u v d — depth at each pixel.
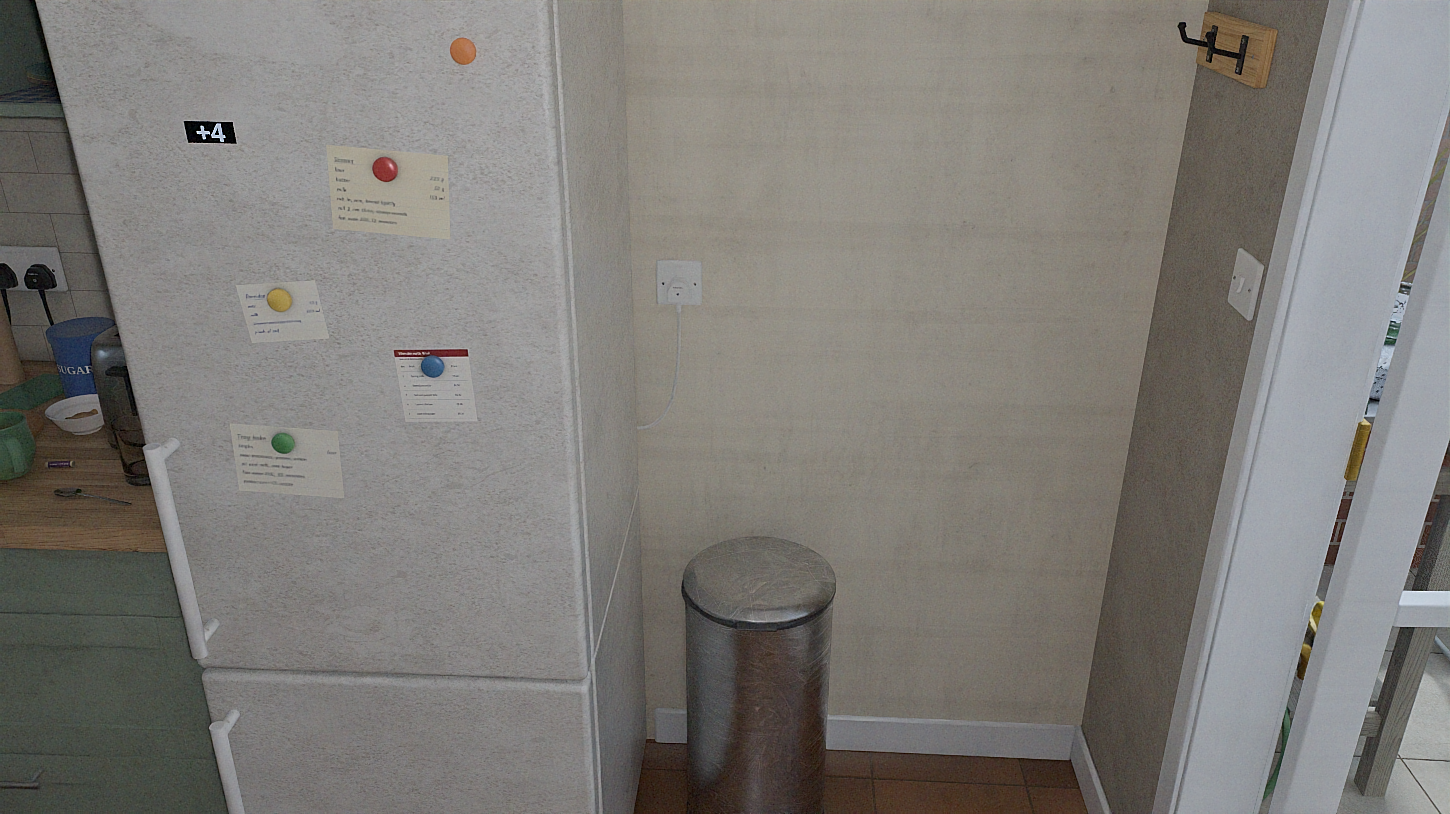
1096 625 2.384
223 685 1.735
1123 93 1.927
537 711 1.723
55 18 1.327
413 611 1.657
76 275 2.166
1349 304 1.518
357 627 1.675
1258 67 1.616
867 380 2.176
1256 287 1.624
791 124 1.979
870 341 2.142
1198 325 1.858
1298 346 1.546
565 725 1.732
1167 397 1.995
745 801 2.177
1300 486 1.635
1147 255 2.043
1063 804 2.404
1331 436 1.599
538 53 1.311
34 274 2.133
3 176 2.092
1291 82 1.548
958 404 2.187
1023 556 2.323
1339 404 1.578
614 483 1.922
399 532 1.600
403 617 1.663
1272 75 1.609
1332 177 1.449
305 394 1.516
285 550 1.624
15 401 2.054
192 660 1.816
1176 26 1.878
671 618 2.438
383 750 1.773
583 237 1.563
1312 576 1.697
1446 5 1.358
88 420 1.922
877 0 1.886
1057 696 2.467
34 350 2.239
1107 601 2.321
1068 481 2.244
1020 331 2.117
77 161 1.400
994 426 2.202
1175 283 1.971
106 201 1.417
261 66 1.336
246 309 1.468
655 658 2.485
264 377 1.509
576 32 1.476
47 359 2.246
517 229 1.402
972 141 1.974
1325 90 1.420
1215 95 1.817
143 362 1.509
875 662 2.456
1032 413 2.186
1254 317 1.642
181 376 1.515
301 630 1.683
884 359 2.156
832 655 2.455
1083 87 1.926
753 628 1.982
